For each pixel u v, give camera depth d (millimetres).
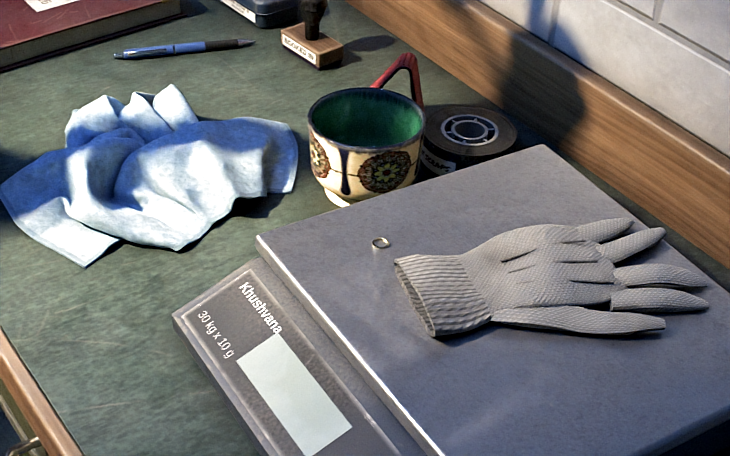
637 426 713
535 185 913
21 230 950
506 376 745
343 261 832
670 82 950
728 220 921
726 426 752
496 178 919
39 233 943
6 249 930
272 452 744
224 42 1191
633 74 983
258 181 981
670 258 846
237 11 1254
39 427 800
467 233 862
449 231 863
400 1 1203
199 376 825
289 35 1183
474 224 871
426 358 756
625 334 773
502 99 1116
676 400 732
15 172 1015
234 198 955
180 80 1145
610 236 852
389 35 1230
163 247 932
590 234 848
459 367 751
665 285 821
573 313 779
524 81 1079
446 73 1171
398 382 738
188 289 899
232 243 945
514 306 779
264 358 793
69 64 1165
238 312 827
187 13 1258
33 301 882
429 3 1162
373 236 856
